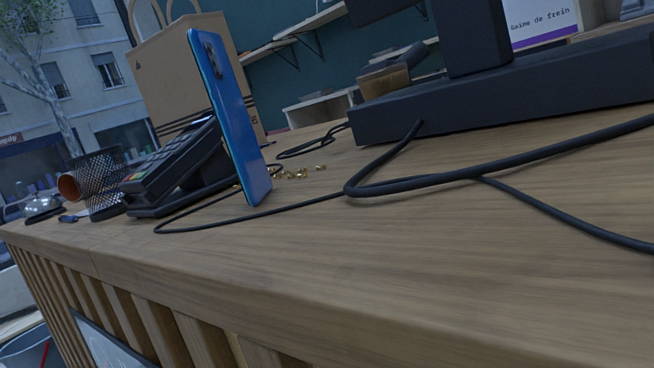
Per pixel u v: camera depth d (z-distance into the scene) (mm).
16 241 950
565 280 148
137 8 4062
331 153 580
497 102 399
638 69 318
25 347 2380
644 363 106
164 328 407
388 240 231
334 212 312
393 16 2407
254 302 234
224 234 350
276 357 248
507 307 144
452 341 142
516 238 188
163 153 559
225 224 380
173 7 3900
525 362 125
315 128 1024
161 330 406
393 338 162
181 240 377
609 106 355
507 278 160
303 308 200
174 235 404
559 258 162
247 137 429
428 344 150
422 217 247
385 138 505
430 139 459
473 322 142
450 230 218
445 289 167
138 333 489
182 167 526
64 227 722
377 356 174
